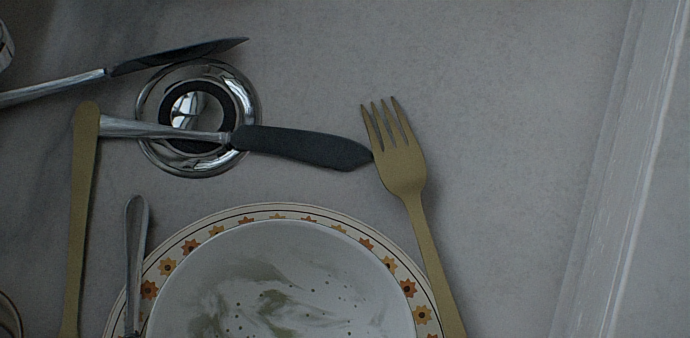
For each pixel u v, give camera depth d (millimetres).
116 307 866
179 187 907
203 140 911
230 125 919
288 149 910
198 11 942
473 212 902
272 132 913
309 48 934
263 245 839
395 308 820
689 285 703
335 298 858
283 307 866
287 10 942
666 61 771
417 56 933
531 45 935
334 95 925
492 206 903
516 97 924
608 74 929
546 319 882
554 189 907
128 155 913
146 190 907
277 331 864
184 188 907
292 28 939
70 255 888
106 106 923
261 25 939
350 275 842
